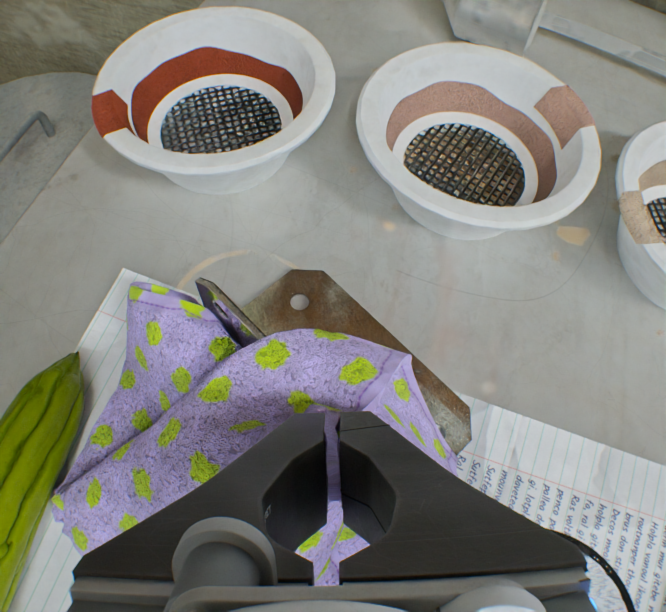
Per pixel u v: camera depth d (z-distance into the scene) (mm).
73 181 311
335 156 324
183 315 225
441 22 381
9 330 272
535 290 293
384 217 308
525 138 314
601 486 250
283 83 319
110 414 249
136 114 299
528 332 283
